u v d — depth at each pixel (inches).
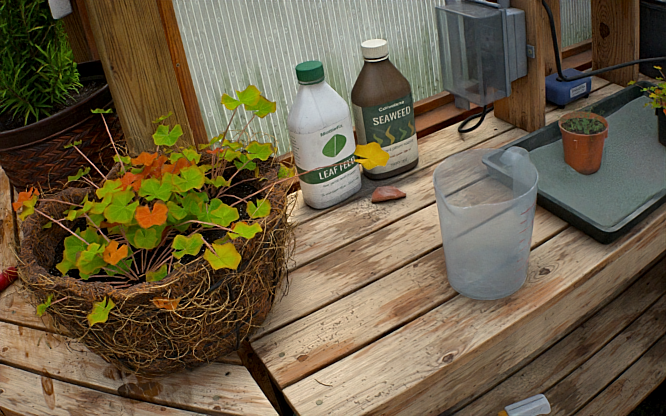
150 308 22.99
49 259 27.11
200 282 22.60
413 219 34.24
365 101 35.19
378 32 41.10
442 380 25.52
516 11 35.19
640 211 29.16
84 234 27.79
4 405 26.17
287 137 41.20
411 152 37.98
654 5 41.06
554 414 44.74
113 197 24.72
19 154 34.52
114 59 30.48
